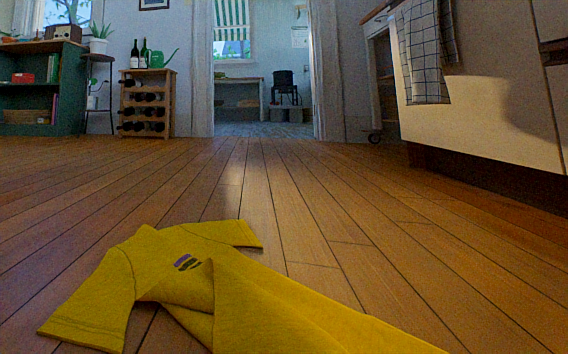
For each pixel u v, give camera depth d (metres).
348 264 0.365
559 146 0.471
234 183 0.746
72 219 0.505
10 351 0.233
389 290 0.313
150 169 0.906
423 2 0.736
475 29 0.638
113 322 0.260
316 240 0.430
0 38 2.358
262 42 4.448
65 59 1.914
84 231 0.457
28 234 0.445
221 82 4.078
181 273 0.299
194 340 0.245
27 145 1.437
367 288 0.317
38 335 0.250
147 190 0.680
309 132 2.251
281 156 1.156
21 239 0.428
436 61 0.687
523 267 0.360
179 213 0.535
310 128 2.671
